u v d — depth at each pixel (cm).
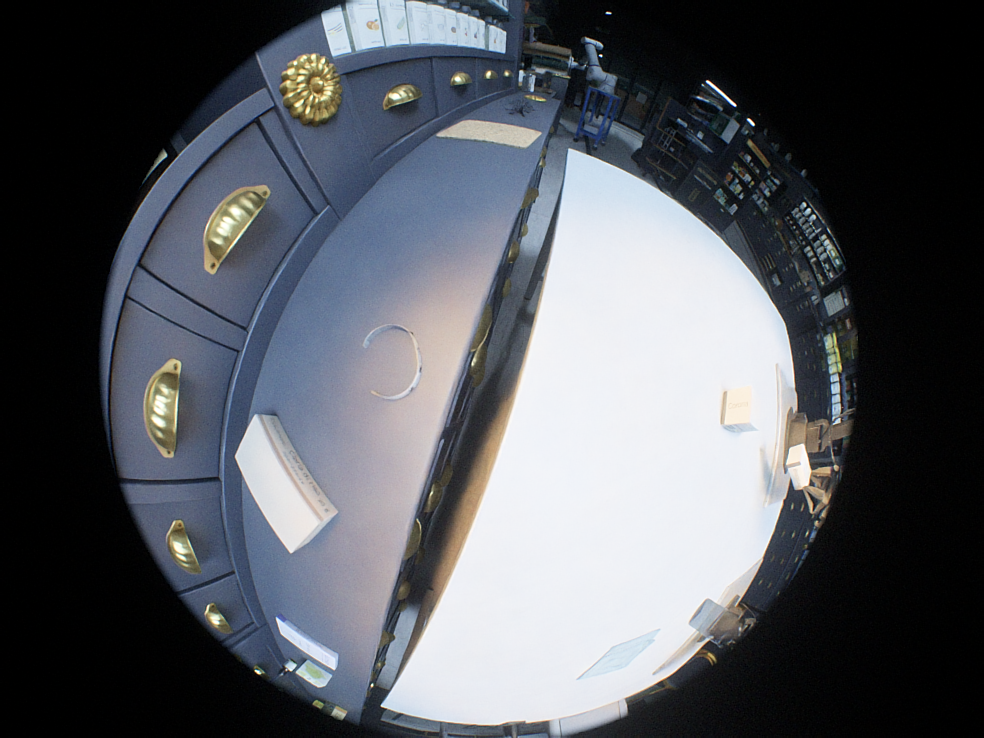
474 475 85.6
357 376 17.4
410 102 18.9
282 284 17.7
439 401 16.9
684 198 139.7
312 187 15.4
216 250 7.5
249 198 8.1
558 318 22.3
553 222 56.4
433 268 19.9
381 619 10.8
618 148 177.2
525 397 20.4
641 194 30.5
